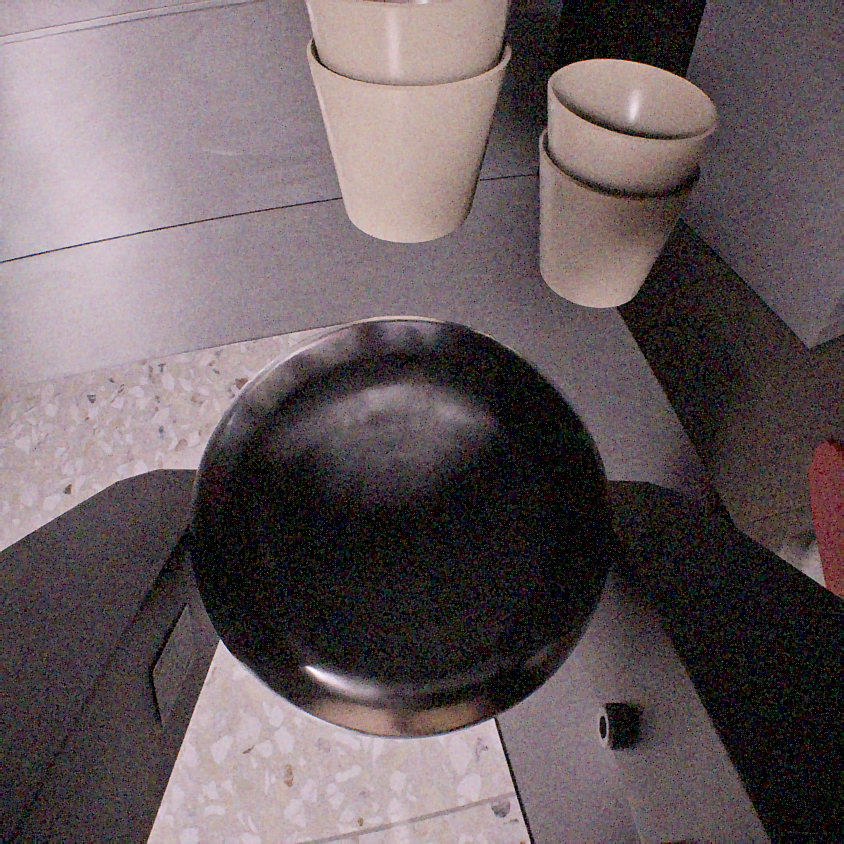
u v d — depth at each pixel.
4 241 0.561
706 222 1.989
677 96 0.296
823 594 0.077
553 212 0.310
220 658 0.376
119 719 0.063
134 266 0.572
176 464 0.450
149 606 0.073
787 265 1.752
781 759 0.053
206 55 0.487
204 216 0.606
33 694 0.056
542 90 0.586
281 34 0.490
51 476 0.442
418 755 0.349
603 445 0.474
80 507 0.090
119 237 0.596
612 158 0.267
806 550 0.215
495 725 0.363
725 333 1.799
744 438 1.594
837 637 0.069
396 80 0.216
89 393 0.485
